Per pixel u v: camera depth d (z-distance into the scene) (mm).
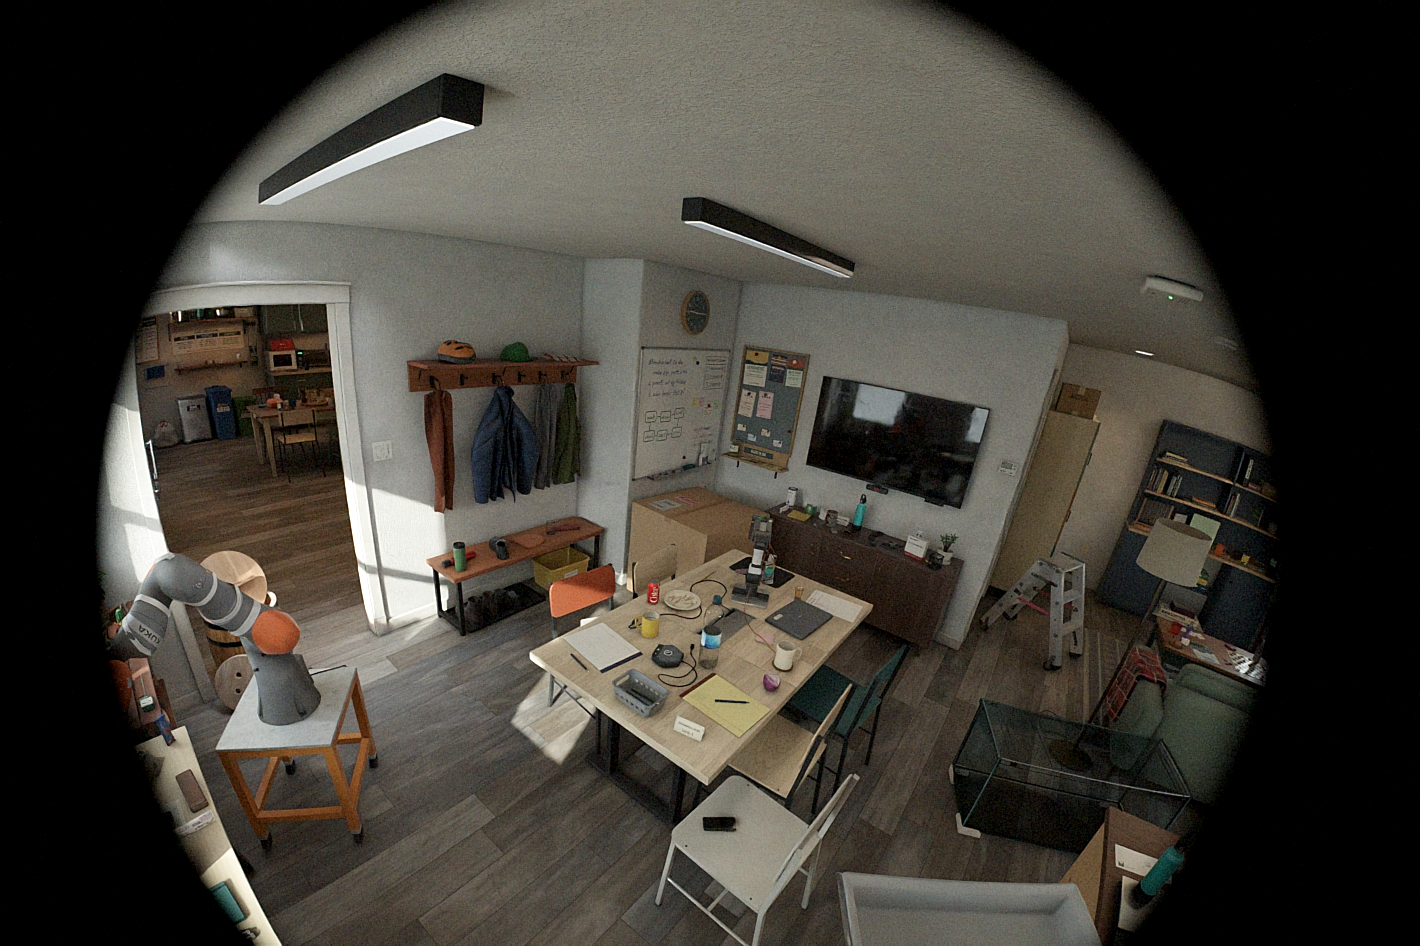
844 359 3887
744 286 4226
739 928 1890
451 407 3091
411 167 1224
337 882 1807
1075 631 3911
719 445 4784
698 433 4427
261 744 1678
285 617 1710
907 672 3582
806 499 4390
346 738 2234
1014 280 1914
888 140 770
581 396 3993
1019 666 3777
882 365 3727
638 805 2378
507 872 1989
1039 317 3032
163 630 1286
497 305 3212
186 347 6224
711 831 1804
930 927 1085
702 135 878
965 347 3354
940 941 1053
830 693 2590
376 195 1606
